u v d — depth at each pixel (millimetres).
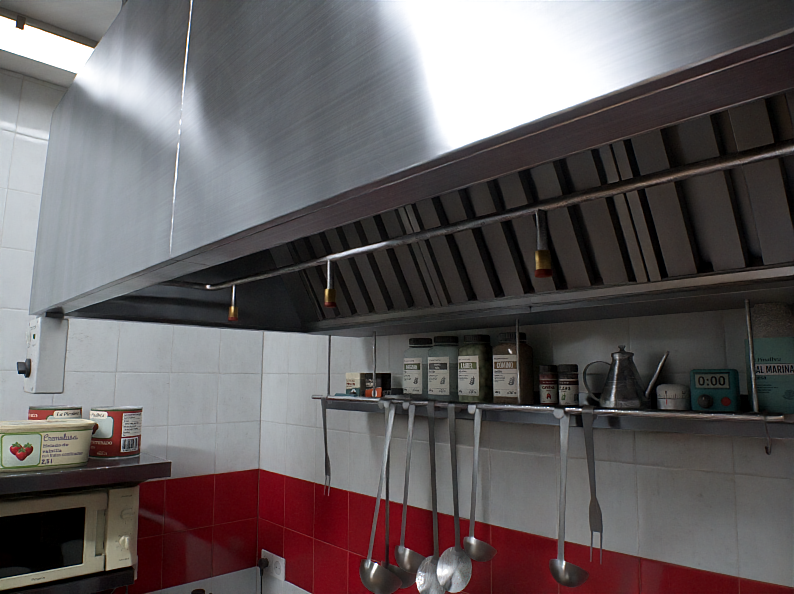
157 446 1999
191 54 637
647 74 236
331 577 1872
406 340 1735
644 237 931
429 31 341
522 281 1142
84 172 959
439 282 1279
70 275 948
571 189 1026
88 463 1523
